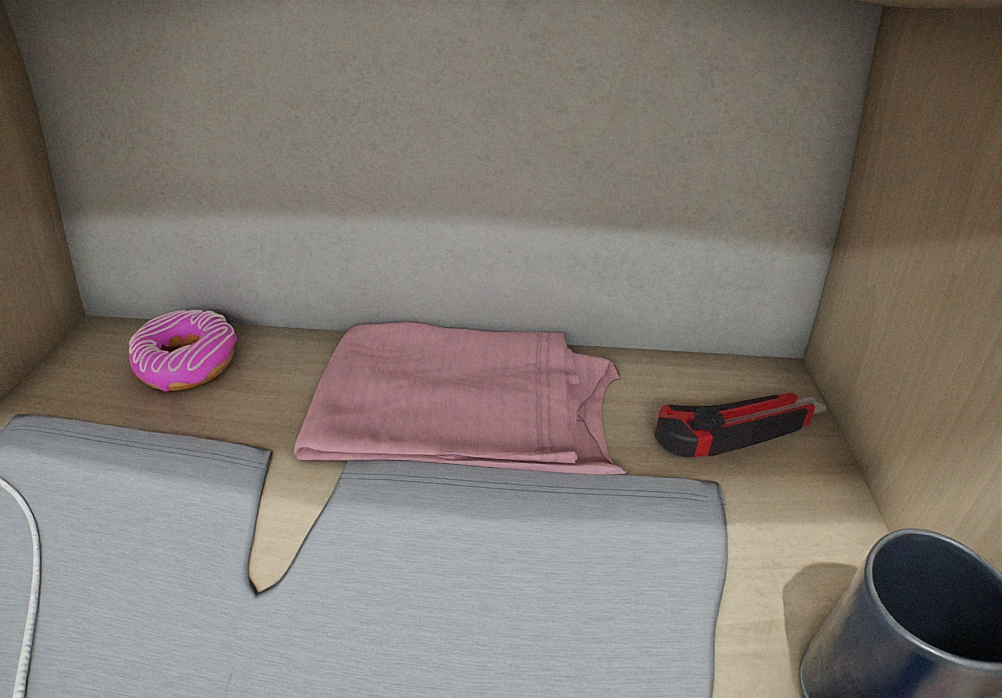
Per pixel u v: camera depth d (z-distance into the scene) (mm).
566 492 429
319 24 462
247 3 452
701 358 591
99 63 477
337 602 346
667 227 538
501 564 378
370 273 578
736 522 416
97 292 605
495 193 533
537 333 587
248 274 585
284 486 433
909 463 385
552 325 595
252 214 552
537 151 512
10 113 468
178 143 518
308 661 309
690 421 483
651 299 574
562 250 556
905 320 407
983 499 303
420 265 571
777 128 483
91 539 360
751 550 394
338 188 537
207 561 361
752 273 554
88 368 537
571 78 478
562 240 551
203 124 508
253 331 604
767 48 449
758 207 521
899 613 301
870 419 450
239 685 290
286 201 545
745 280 558
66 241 573
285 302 598
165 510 392
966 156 332
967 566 264
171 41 468
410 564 374
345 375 519
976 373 320
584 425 500
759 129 485
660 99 481
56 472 408
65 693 271
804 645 325
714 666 316
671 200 525
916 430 381
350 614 339
